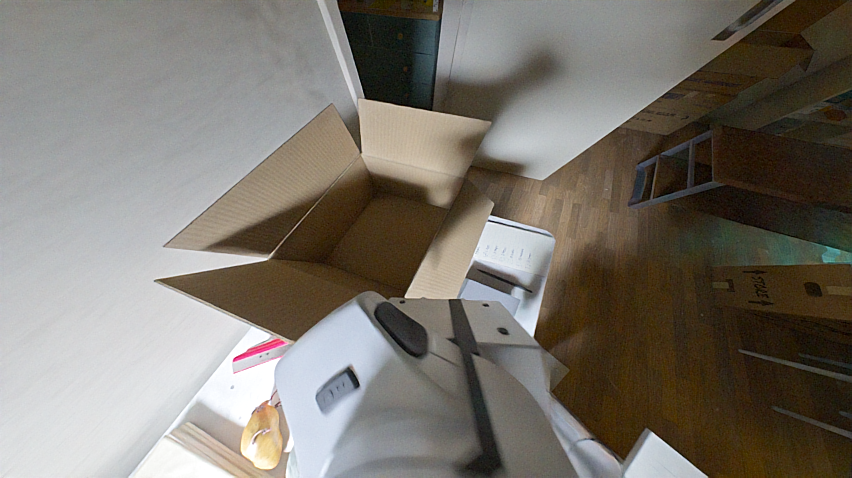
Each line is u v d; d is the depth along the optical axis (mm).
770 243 1180
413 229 508
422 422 53
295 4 222
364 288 311
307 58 263
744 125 1439
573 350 957
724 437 805
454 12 723
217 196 247
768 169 920
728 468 765
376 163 410
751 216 1099
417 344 73
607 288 1086
